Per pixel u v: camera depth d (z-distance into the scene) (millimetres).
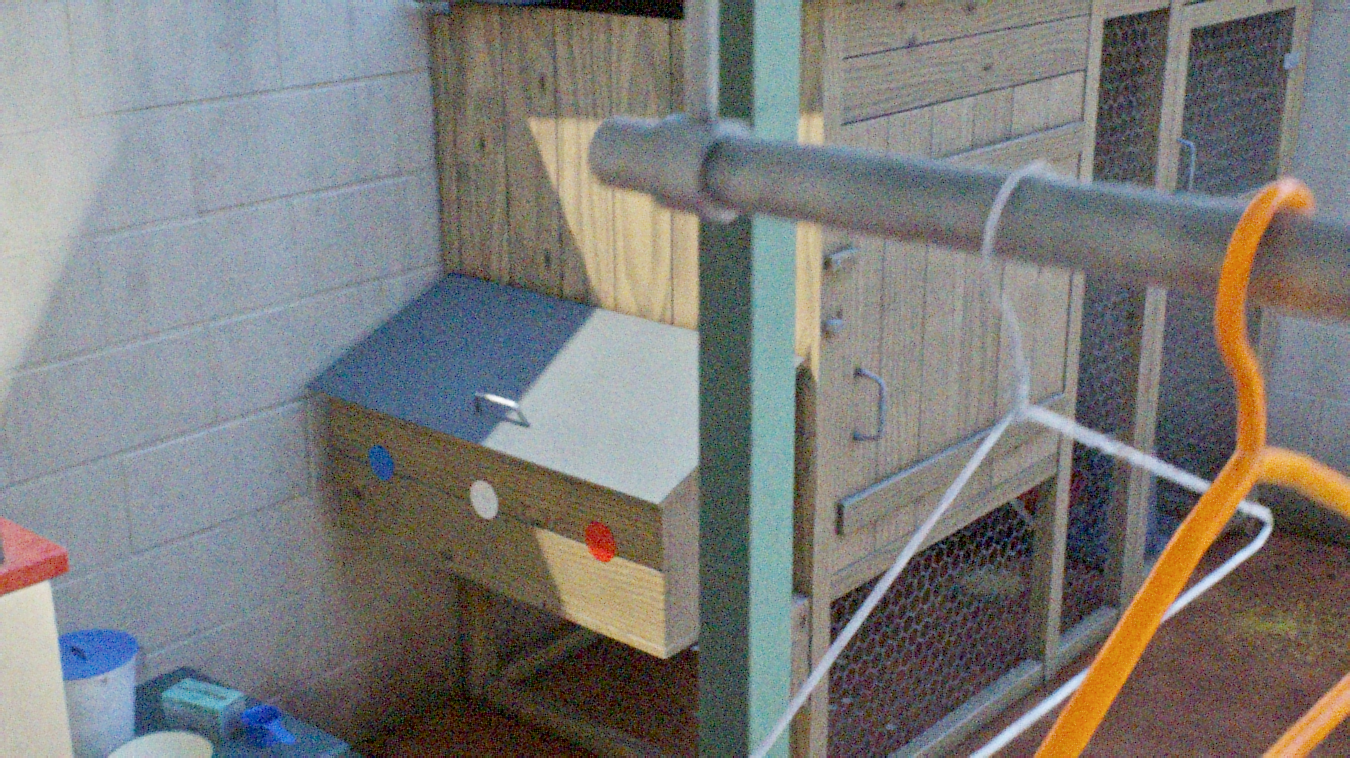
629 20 2915
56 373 2819
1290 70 4083
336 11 3097
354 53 3147
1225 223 425
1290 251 413
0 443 2772
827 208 503
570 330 3087
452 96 3264
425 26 3262
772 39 1083
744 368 1142
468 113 3248
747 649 1206
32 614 2134
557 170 3126
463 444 2954
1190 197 440
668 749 3495
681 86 2874
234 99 2975
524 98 3136
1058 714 3621
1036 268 3329
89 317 2845
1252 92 4309
